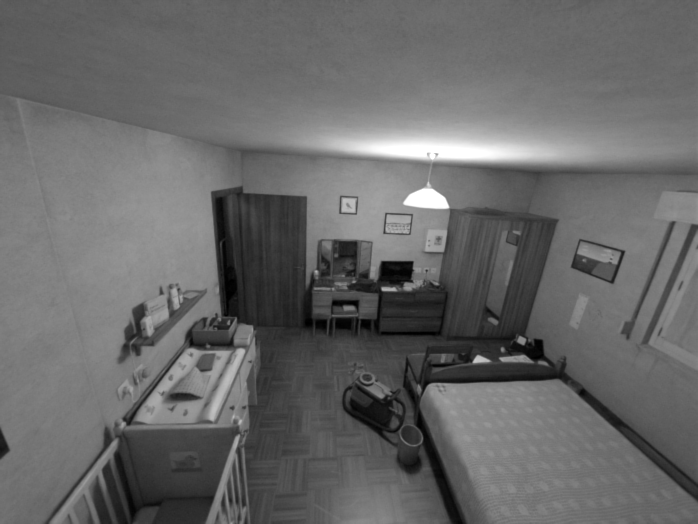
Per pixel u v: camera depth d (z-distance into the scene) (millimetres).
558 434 1954
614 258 2812
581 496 1556
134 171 1524
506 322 3947
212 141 2214
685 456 2188
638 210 2617
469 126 964
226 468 1272
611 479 1657
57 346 1097
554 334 3539
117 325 1432
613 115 687
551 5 288
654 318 2482
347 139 1559
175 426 1424
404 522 1839
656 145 1049
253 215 3560
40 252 1019
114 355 1415
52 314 1073
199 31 397
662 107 592
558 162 2058
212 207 2616
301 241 3714
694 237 2253
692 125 716
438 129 1063
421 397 2417
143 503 1563
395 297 3788
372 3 308
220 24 374
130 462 1448
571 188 3361
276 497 1937
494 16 316
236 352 2058
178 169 1988
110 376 1390
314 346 3679
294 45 426
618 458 1793
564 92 551
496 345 3959
